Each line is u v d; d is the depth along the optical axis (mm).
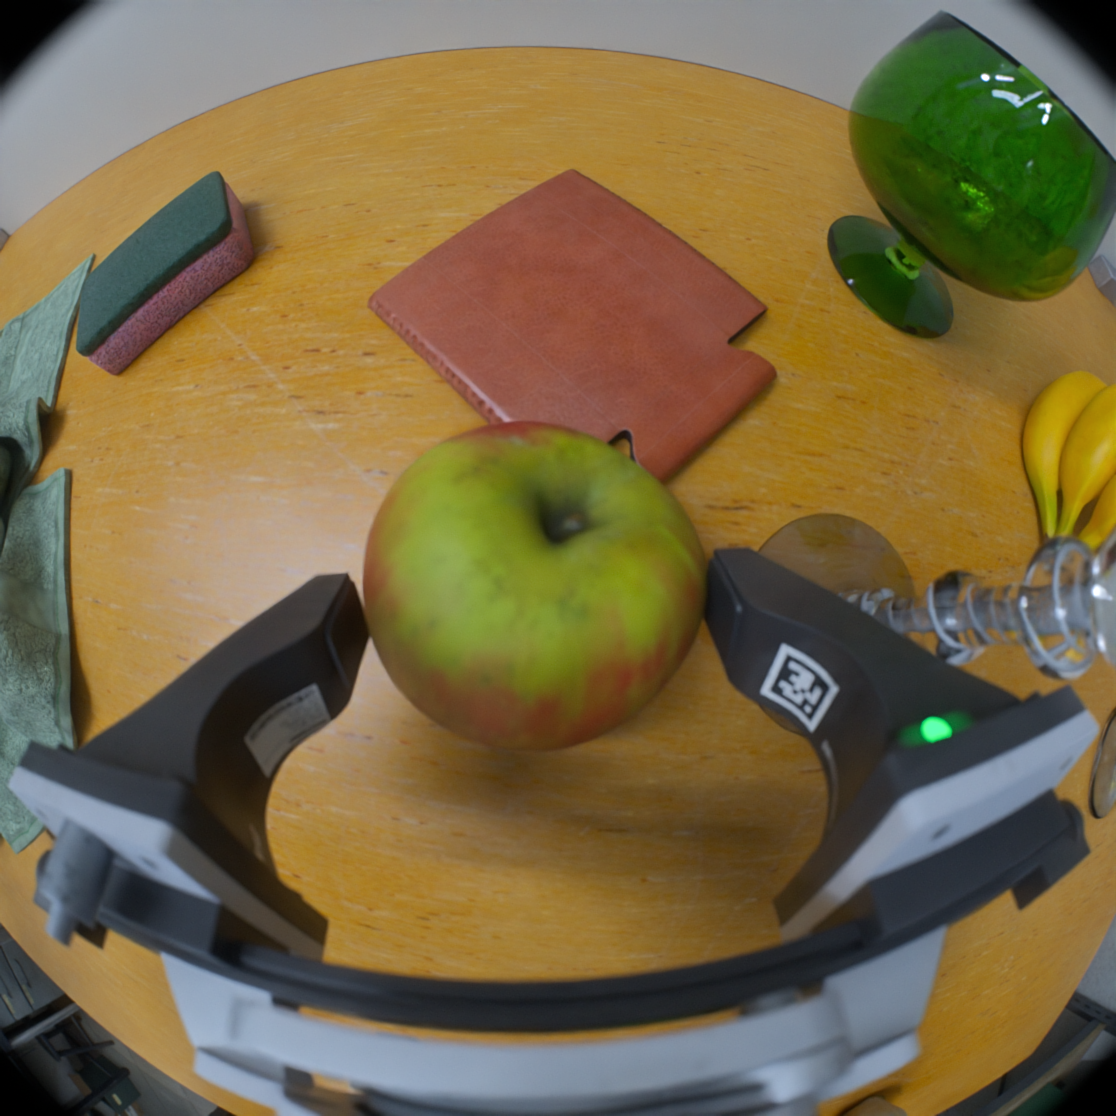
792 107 186
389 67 193
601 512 101
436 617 83
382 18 157
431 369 160
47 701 123
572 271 155
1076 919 120
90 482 157
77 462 159
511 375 150
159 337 166
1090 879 124
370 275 166
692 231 168
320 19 144
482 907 137
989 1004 117
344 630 98
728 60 181
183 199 142
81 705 144
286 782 142
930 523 152
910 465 155
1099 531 111
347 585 102
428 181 173
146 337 158
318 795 142
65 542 151
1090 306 175
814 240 169
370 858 139
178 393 161
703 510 153
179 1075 110
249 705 77
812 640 80
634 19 162
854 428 157
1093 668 143
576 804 142
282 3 117
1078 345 168
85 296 137
